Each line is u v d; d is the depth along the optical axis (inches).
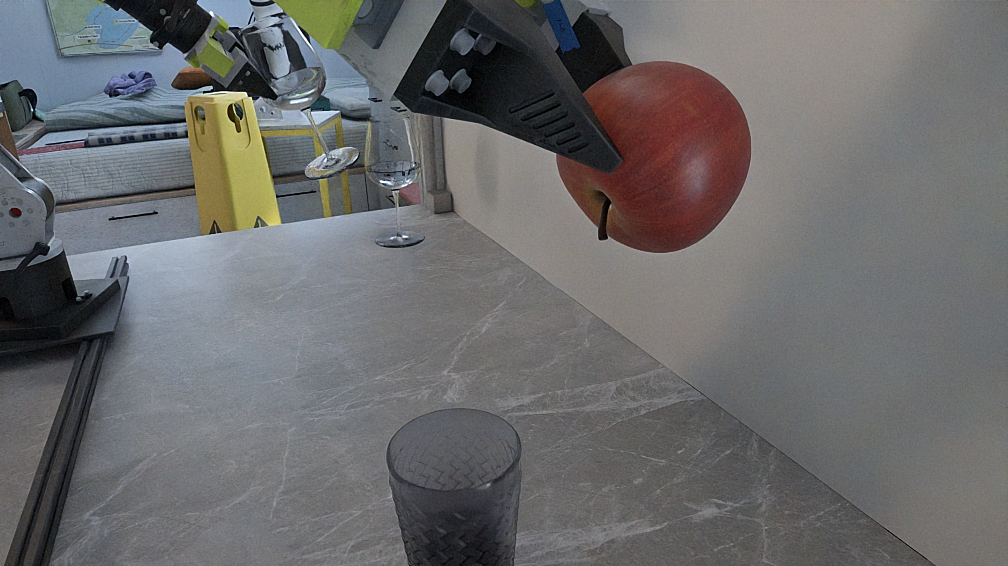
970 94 13.38
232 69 27.40
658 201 7.87
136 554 17.21
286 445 21.65
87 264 38.66
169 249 40.84
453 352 27.41
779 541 17.16
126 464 20.81
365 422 22.81
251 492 19.49
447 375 25.67
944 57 13.72
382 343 28.32
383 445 21.55
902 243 15.49
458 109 7.48
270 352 27.77
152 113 128.64
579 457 20.73
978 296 14.01
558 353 27.11
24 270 27.13
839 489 18.68
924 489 16.08
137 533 17.93
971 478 14.87
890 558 16.45
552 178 31.83
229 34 30.67
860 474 17.88
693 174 7.74
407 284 34.48
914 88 14.48
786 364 19.77
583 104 7.65
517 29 7.15
